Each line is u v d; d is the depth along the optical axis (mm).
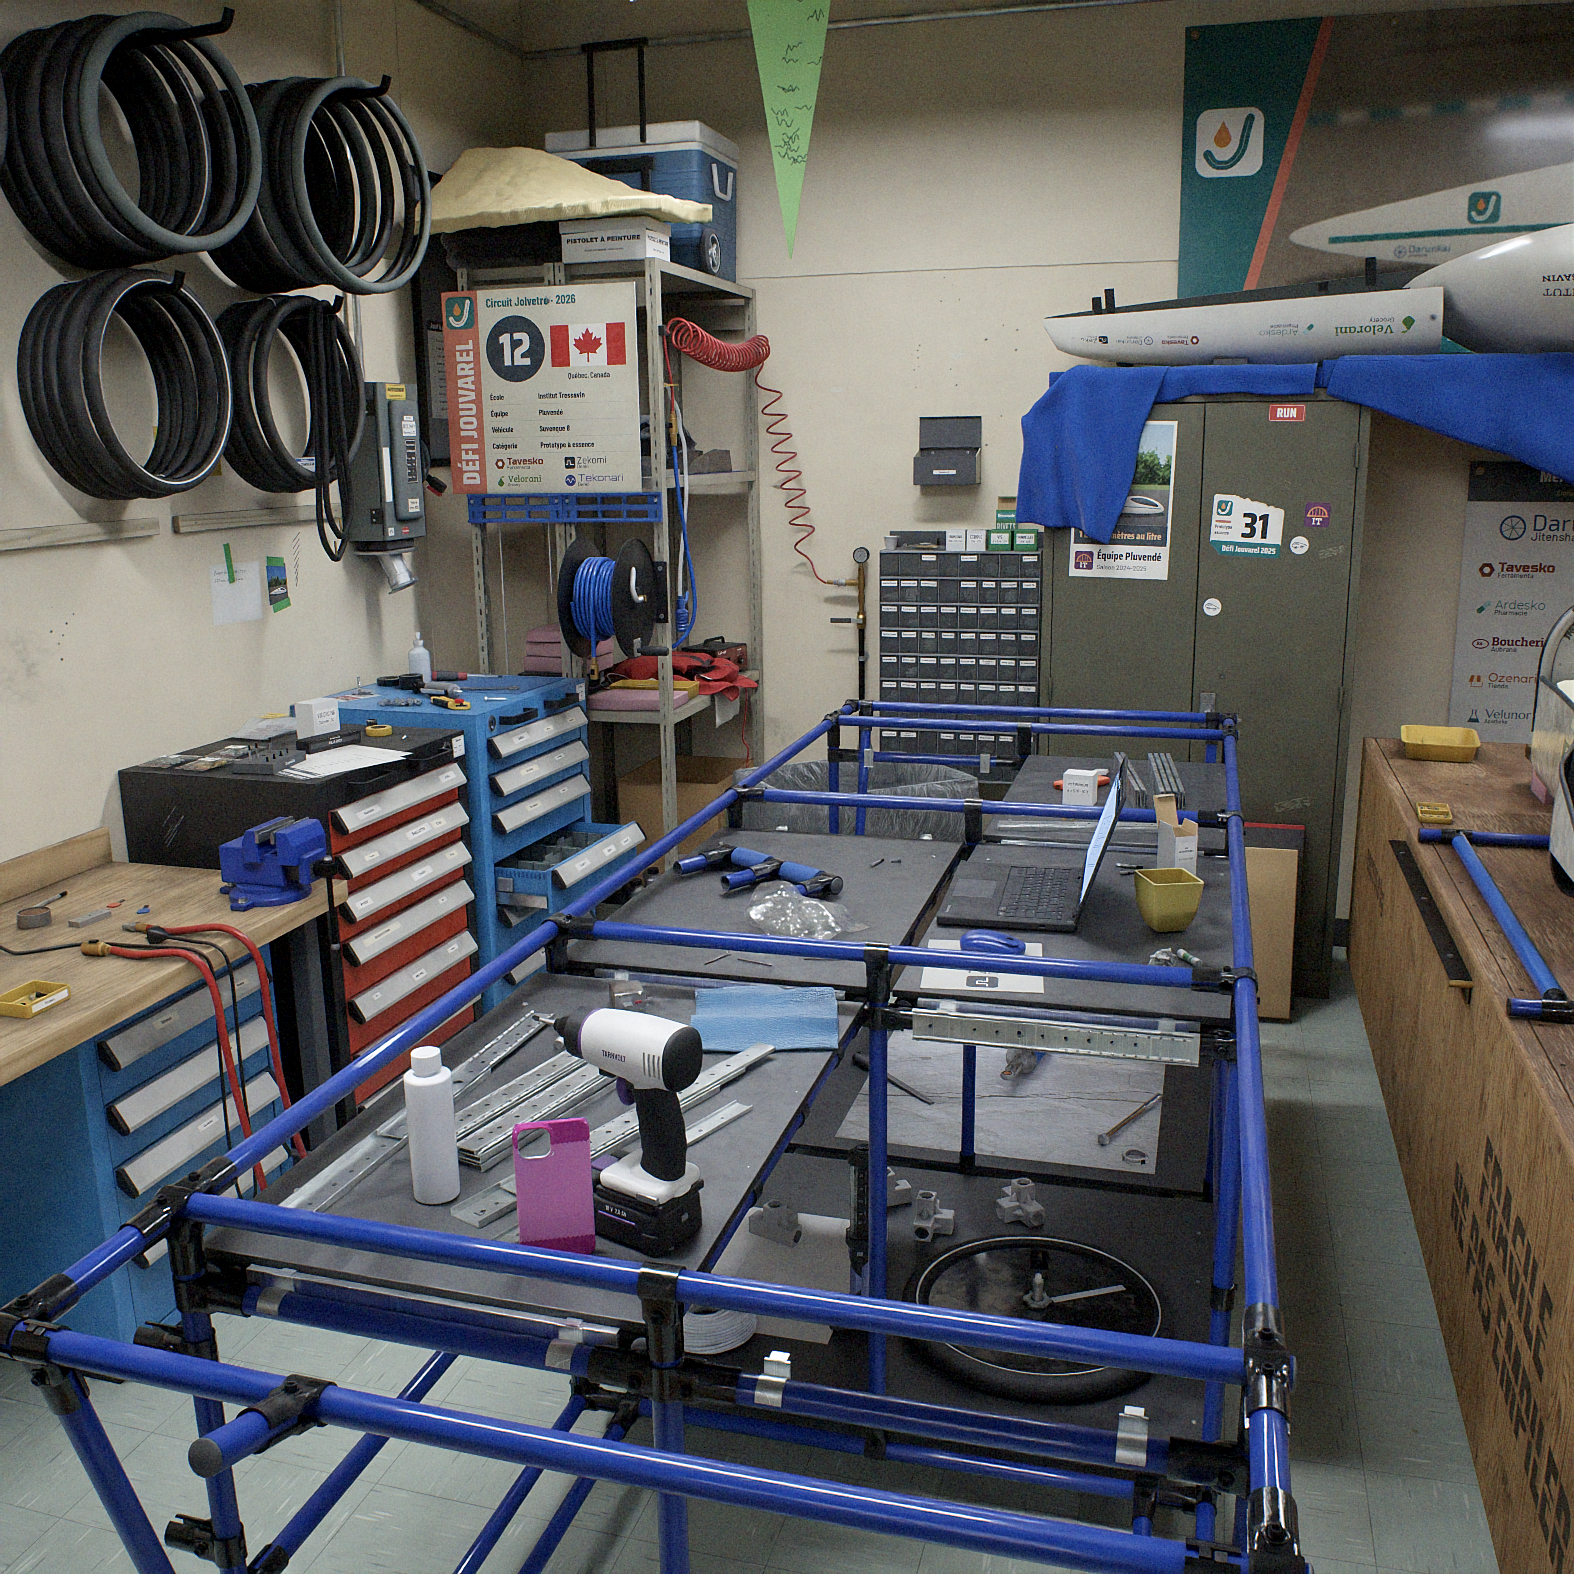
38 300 2929
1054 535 4348
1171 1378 2395
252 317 3444
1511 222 4253
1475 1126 2383
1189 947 2284
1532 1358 1904
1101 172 4557
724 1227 1487
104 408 2868
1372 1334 2750
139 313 3158
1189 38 4390
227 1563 1488
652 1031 1399
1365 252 4385
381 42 4139
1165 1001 2065
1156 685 4363
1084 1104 3411
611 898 4884
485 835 3798
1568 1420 1712
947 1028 2062
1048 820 3068
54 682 3080
